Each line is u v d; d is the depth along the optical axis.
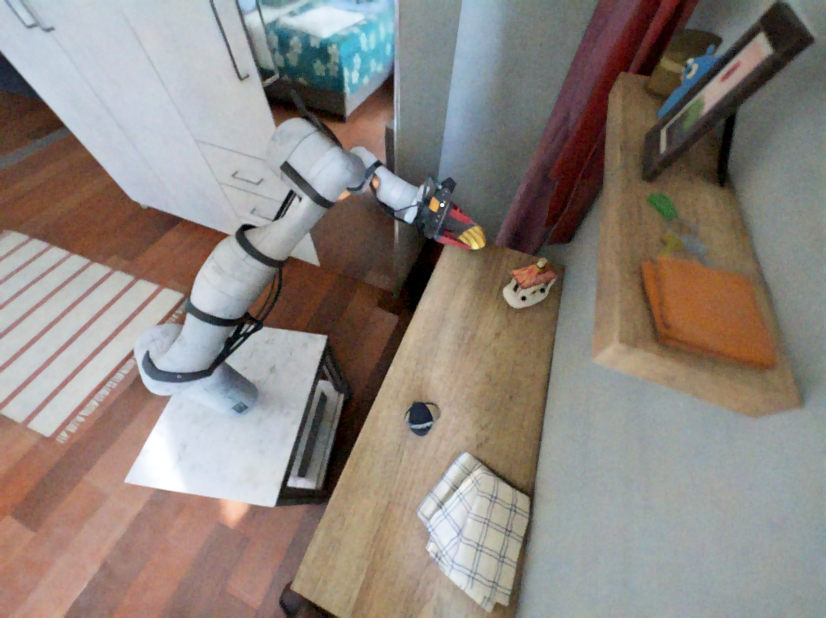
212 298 0.456
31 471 1.170
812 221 0.238
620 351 0.224
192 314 0.460
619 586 0.297
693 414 0.283
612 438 0.386
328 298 1.651
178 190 1.604
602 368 0.469
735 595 0.203
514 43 1.078
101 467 1.186
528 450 0.589
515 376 0.670
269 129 1.055
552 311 0.767
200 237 1.860
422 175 1.311
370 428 0.601
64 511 1.106
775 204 0.275
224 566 1.040
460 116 1.337
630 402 0.376
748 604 0.194
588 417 0.460
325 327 1.554
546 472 0.531
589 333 0.556
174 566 1.036
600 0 0.743
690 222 0.288
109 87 1.193
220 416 0.755
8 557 1.033
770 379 0.208
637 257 0.266
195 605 0.986
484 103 1.261
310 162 0.400
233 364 0.829
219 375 0.614
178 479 0.679
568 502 0.433
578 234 0.840
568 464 0.469
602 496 0.367
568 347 0.630
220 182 1.414
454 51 1.149
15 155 2.235
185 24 0.872
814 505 0.180
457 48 1.151
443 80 1.141
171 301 1.599
